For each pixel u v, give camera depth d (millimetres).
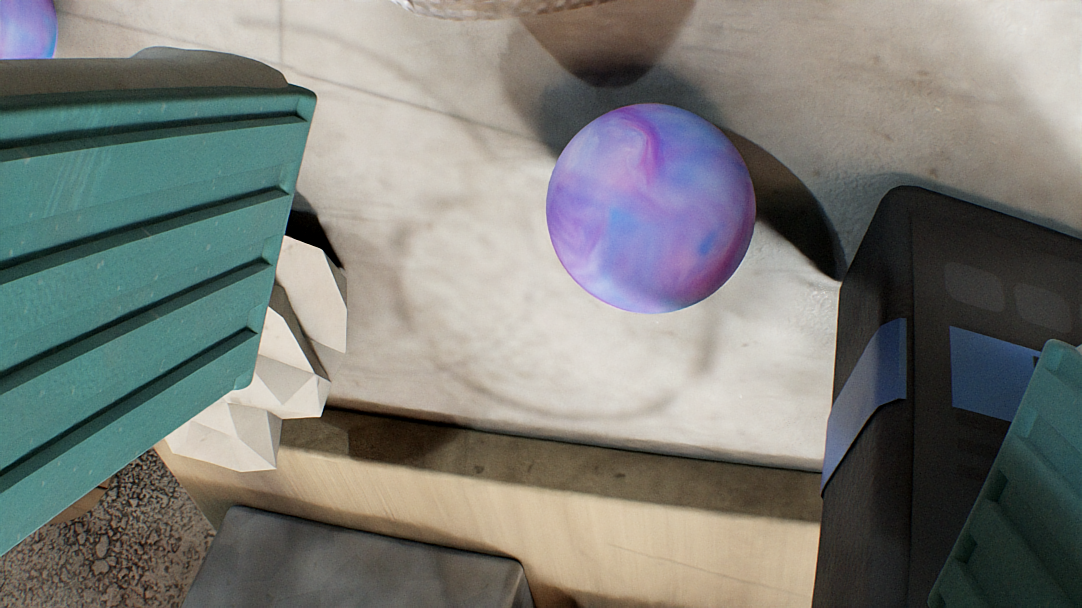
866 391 140
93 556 1149
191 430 204
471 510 260
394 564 276
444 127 185
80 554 1155
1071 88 140
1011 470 64
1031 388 65
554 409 245
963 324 139
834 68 152
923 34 143
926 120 154
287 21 174
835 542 134
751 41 153
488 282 215
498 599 264
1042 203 159
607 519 244
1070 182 154
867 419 135
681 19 154
